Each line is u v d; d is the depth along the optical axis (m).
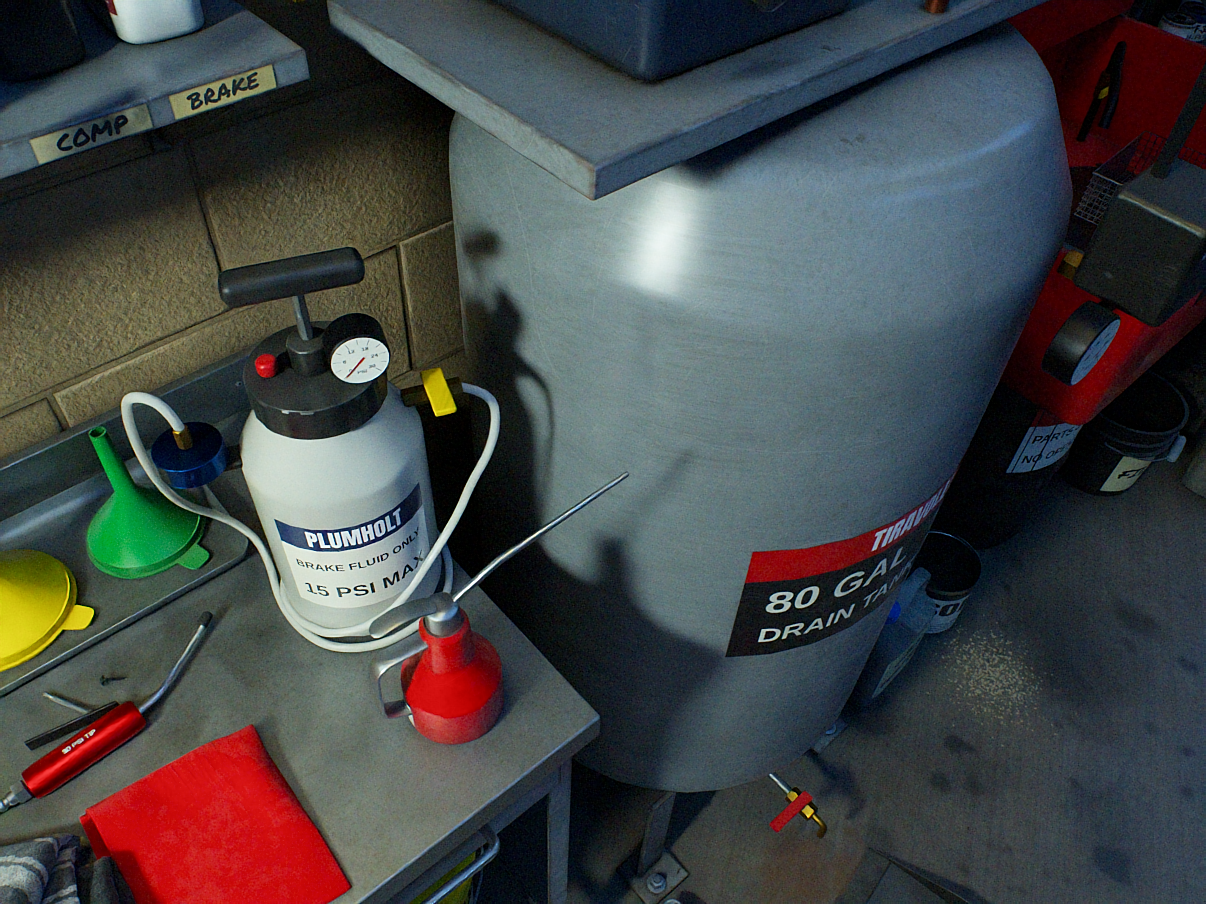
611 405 0.837
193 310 0.974
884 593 1.113
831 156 0.702
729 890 1.599
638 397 0.816
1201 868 1.641
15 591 0.841
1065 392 1.374
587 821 1.673
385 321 1.165
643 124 0.606
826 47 0.694
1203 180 0.770
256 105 0.889
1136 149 1.851
